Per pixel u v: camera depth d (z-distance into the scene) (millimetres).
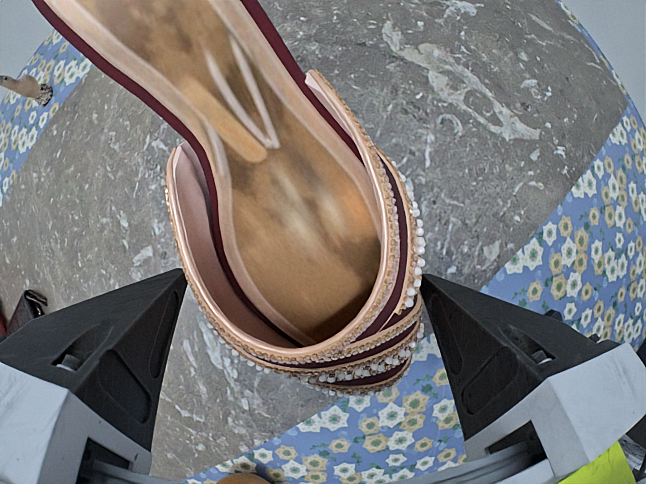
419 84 213
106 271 223
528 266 220
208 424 227
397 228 72
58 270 224
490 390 58
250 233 100
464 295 84
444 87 213
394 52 212
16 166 224
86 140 219
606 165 215
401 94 214
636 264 218
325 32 212
